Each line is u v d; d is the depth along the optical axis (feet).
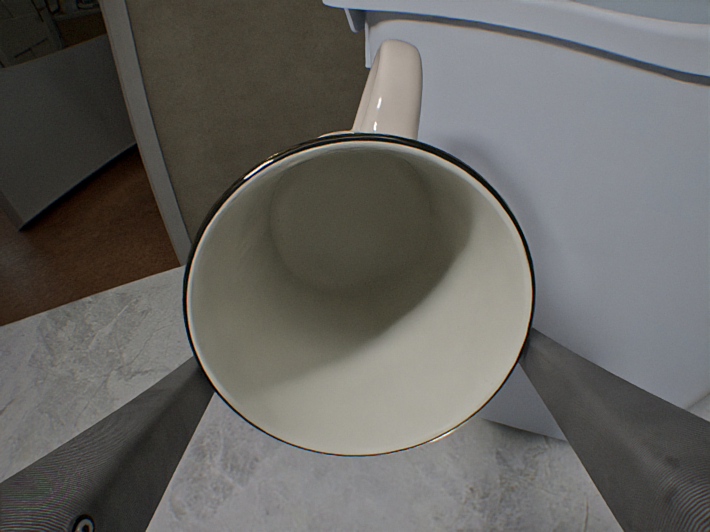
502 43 0.472
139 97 3.040
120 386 1.252
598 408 0.208
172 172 3.664
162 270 5.552
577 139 0.515
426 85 0.560
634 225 0.555
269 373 0.375
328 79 3.698
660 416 0.178
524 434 1.126
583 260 0.642
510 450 1.093
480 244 0.366
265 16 3.080
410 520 0.962
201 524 0.939
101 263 5.687
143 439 0.210
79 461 0.172
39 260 5.780
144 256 5.777
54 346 1.358
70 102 6.339
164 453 0.227
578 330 0.750
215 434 1.148
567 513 0.927
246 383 0.339
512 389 0.970
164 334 1.422
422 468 1.073
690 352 0.652
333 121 4.012
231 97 3.448
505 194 0.628
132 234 6.173
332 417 0.367
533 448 1.089
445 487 1.027
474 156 0.607
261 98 3.569
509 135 0.559
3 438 1.069
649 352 0.702
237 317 0.372
